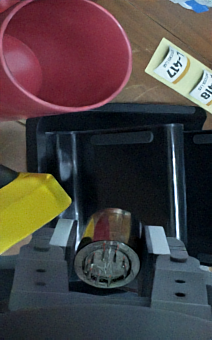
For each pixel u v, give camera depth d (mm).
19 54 389
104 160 367
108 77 337
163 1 468
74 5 316
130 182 348
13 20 352
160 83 466
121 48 329
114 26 322
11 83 286
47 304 112
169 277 140
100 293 403
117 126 423
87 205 385
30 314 76
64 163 385
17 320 74
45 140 390
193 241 437
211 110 497
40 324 72
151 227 206
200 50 491
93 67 352
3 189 243
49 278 133
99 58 347
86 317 73
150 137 328
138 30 453
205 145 421
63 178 384
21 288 125
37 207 243
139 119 429
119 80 326
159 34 465
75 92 358
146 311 77
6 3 295
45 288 126
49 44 376
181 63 467
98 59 348
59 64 381
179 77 469
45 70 396
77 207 390
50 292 120
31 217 241
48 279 132
